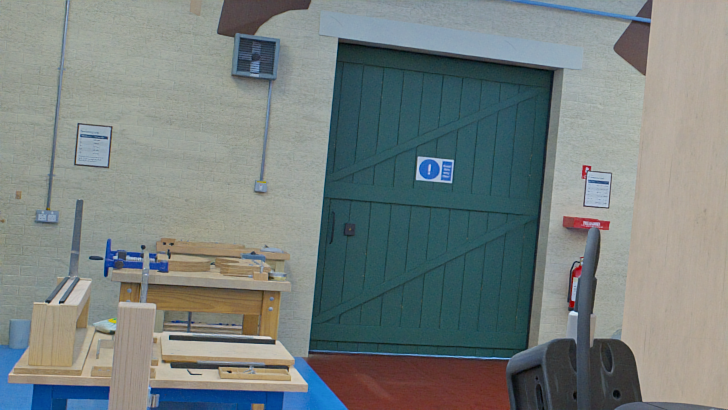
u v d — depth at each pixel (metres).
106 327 4.657
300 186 10.004
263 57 9.787
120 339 1.819
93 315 9.467
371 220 10.597
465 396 8.691
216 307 6.995
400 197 10.661
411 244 10.731
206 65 9.710
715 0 0.939
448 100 10.810
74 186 9.389
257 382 3.810
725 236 0.887
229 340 4.485
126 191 9.525
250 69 9.770
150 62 9.559
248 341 4.510
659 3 1.045
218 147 9.763
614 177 11.003
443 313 10.854
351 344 10.568
